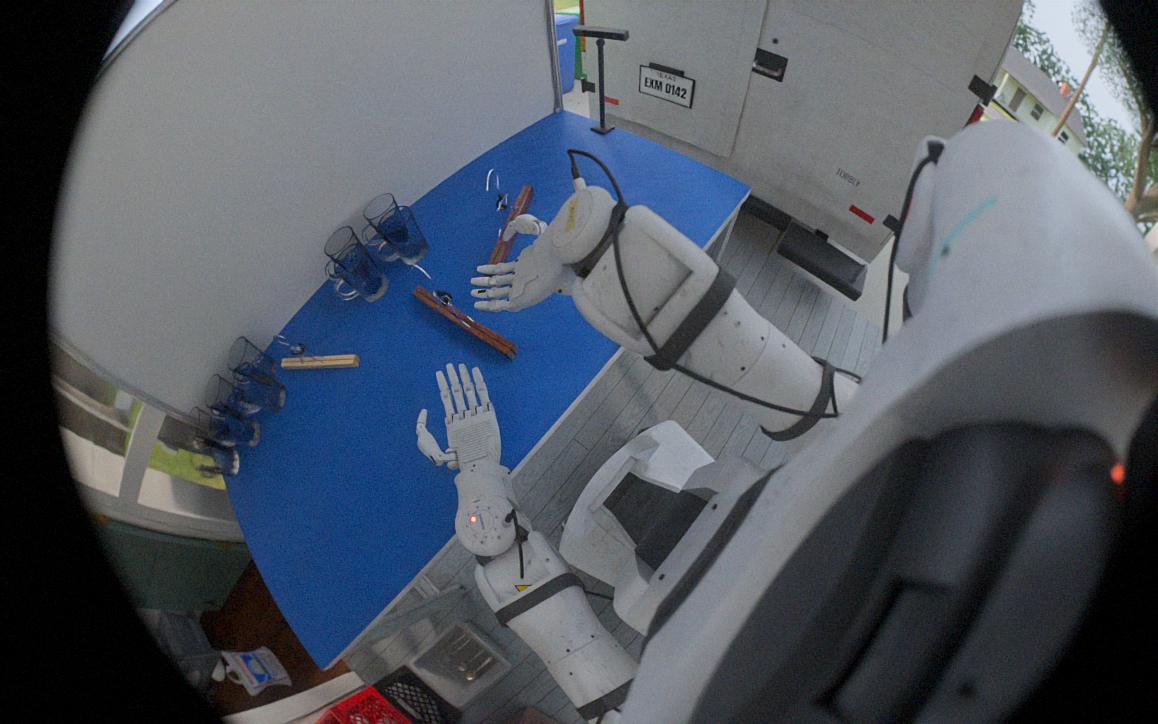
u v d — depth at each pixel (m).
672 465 0.919
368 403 0.562
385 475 0.492
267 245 0.519
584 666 0.193
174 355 0.329
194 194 0.291
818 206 1.461
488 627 0.878
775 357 0.250
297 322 0.655
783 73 1.089
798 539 0.093
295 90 0.397
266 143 0.404
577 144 0.984
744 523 0.139
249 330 0.543
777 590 0.074
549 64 0.943
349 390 0.573
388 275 0.728
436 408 0.567
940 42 0.553
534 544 0.303
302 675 0.465
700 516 0.283
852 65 0.873
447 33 0.611
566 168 0.917
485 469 0.368
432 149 0.813
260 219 0.474
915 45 0.635
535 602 0.248
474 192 0.873
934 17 0.502
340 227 0.692
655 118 1.698
